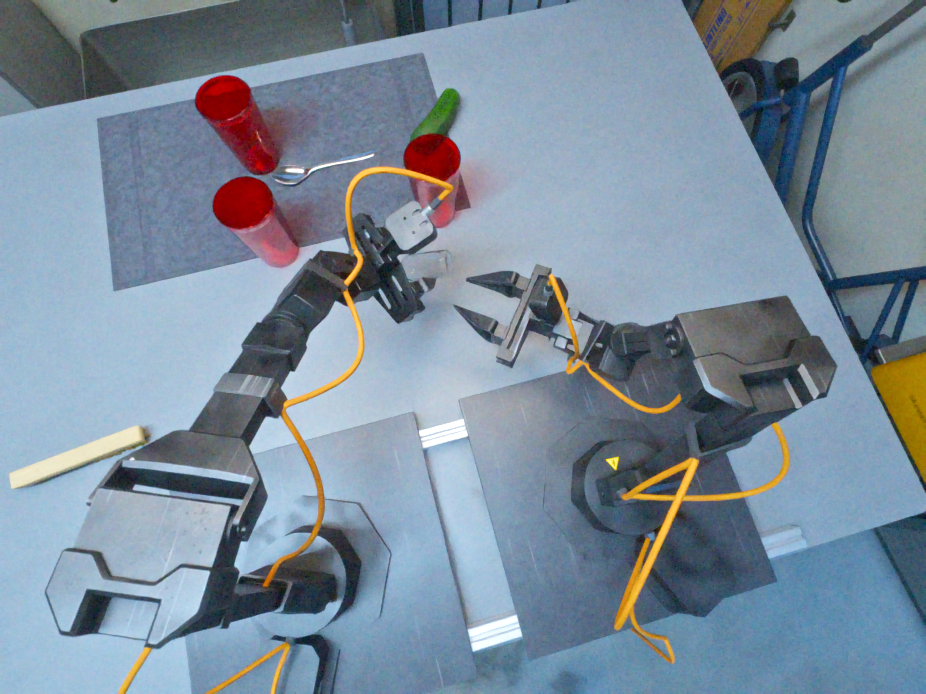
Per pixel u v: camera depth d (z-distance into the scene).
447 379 0.813
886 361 1.111
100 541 0.303
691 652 1.483
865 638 1.501
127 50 1.402
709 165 0.932
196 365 0.812
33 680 0.689
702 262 0.878
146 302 0.840
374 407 0.799
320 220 0.883
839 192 1.571
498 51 0.995
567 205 0.904
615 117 0.957
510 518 0.722
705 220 0.900
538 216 0.897
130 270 0.851
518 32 1.009
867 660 1.485
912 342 1.124
